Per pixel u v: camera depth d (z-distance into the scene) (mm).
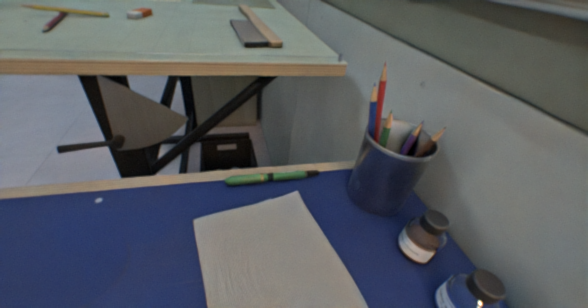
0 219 272
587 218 195
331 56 433
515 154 240
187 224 288
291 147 1047
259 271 251
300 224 301
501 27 251
